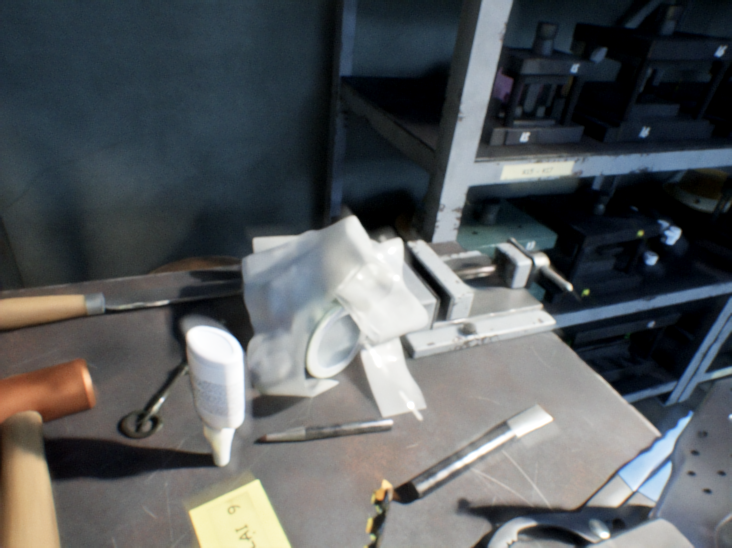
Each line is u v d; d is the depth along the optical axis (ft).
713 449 1.164
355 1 3.980
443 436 1.440
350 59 4.201
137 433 1.324
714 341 5.277
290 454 1.333
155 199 4.432
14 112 3.721
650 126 3.444
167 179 4.381
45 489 1.115
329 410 1.471
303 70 4.340
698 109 3.613
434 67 4.803
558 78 3.080
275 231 5.064
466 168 2.810
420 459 1.366
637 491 1.334
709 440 1.157
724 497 1.214
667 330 6.237
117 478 1.228
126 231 4.484
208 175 4.499
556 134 3.203
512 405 1.574
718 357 5.897
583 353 5.230
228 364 1.051
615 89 5.030
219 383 1.079
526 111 3.228
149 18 3.725
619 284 4.281
